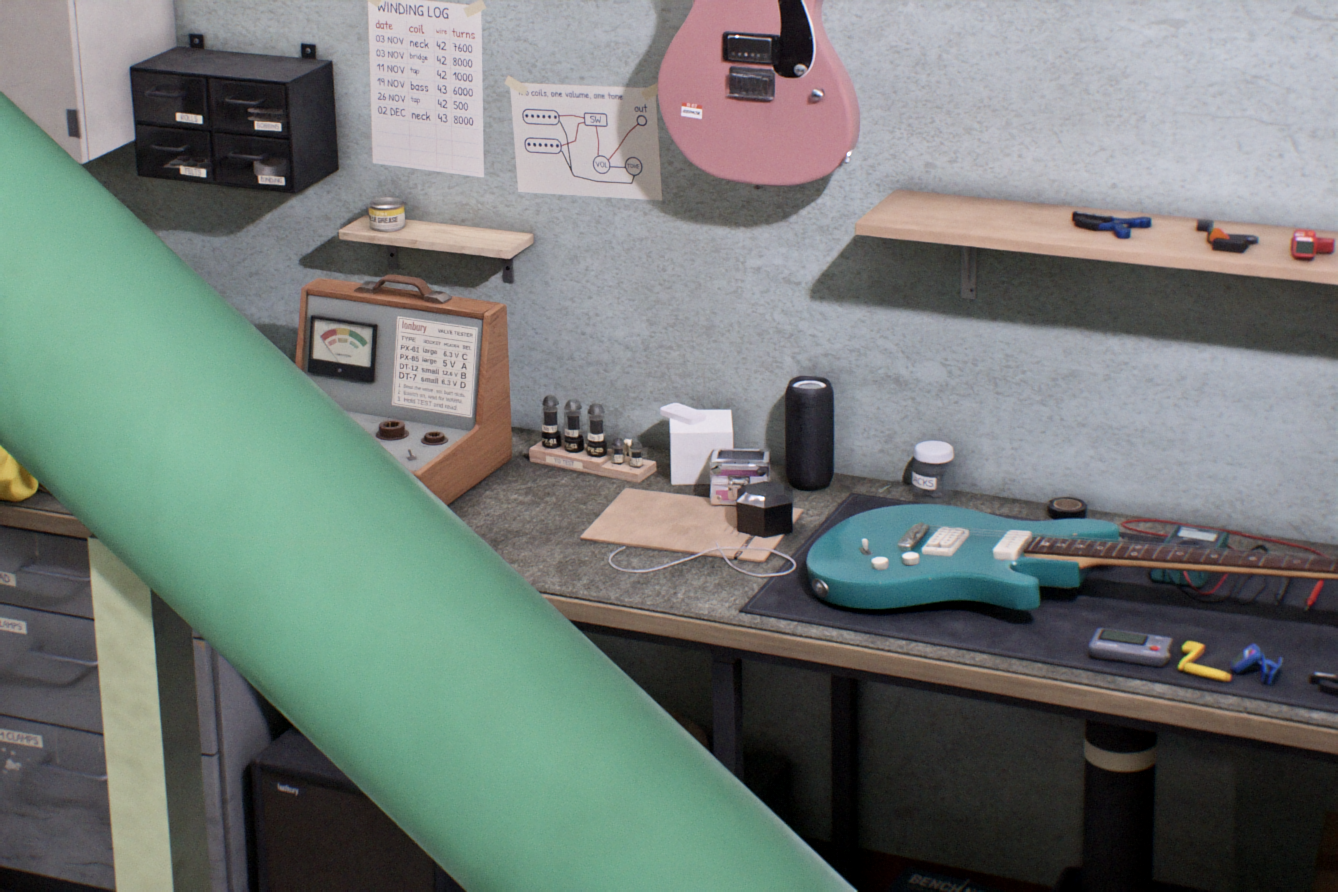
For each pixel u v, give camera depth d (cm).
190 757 62.2
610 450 490.4
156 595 60.2
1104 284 454.5
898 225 446.1
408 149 500.5
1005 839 492.5
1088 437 463.5
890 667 421.1
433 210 502.3
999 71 451.0
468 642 56.1
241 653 57.3
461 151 496.1
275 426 57.1
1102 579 440.9
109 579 60.3
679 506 471.6
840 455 483.3
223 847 492.6
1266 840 472.2
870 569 433.2
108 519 57.5
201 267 526.9
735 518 466.2
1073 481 467.0
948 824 496.3
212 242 524.1
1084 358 459.7
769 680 502.7
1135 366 456.5
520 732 55.7
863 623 428.7
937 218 448.8
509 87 488.4
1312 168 435.2
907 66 457.1
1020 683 412.9
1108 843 452.1
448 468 472.9
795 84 451.2
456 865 56.7
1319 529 452.1
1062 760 483.3
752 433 489.1
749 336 483.7
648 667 512.4
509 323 502.8
